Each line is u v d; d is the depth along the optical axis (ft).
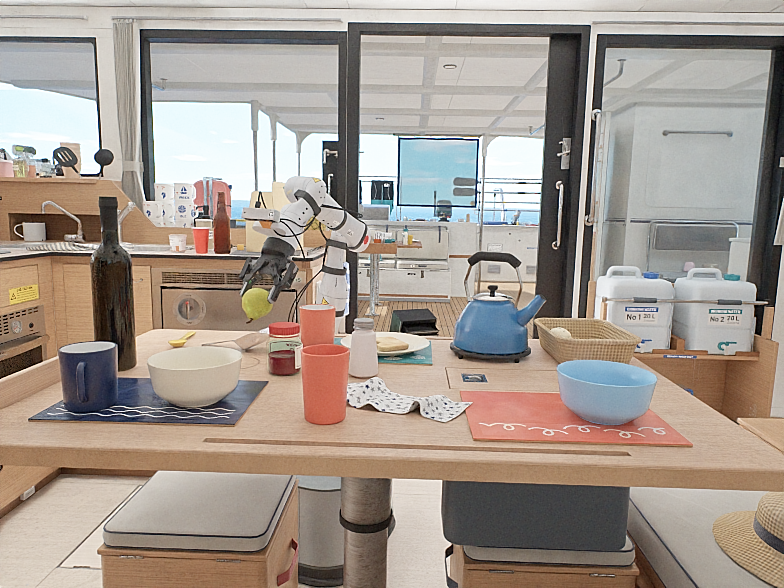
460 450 2.499
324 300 5.654
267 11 8.828
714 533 3.750
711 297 8.376
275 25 8.854
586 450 2.480
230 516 3.984
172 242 7.021
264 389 3.227
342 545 5.309
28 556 5.693
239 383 3.277
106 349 2.778
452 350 4.066
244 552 3.775
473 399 3.079
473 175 23.435
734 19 8.620
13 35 9.007
